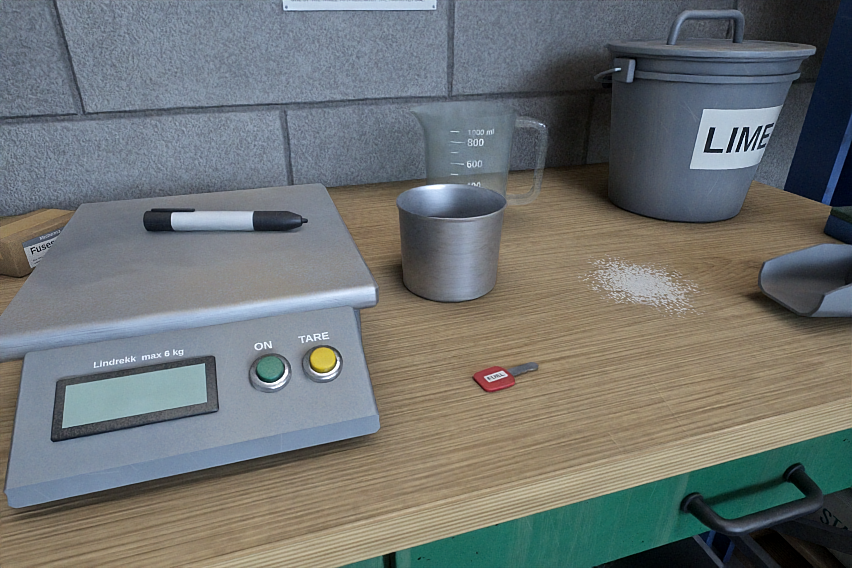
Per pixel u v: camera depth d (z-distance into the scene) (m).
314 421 0.331
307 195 0.564
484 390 0.401
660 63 0.629
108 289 0.380
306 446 0.333
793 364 0.430
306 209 0.526
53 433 0.303
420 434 0.360
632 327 0.479
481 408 0.383
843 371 0.421
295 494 0.317
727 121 0.631
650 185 0.700
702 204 0.688
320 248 0.443
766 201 0.781
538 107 0.896
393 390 0.401
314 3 0.732
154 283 0.388
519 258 0.608
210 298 0.368
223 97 0.752
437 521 0.316
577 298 0.526
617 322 0.486
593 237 0.662
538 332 0.472
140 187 0.770
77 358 0.334
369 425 0.341
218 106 0.755
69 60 0.684
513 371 0.418
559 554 0.444
